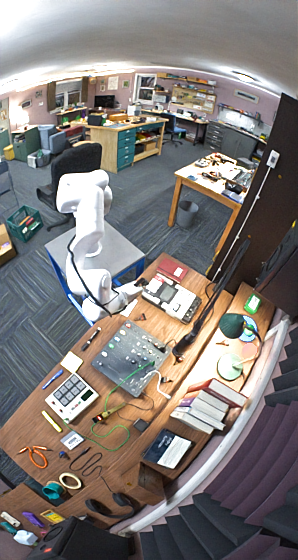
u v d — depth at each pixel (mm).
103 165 3069
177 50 1068
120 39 652
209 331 1004
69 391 748
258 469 227
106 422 728
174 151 3882
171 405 675
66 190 527
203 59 1338
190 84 3189
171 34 495
